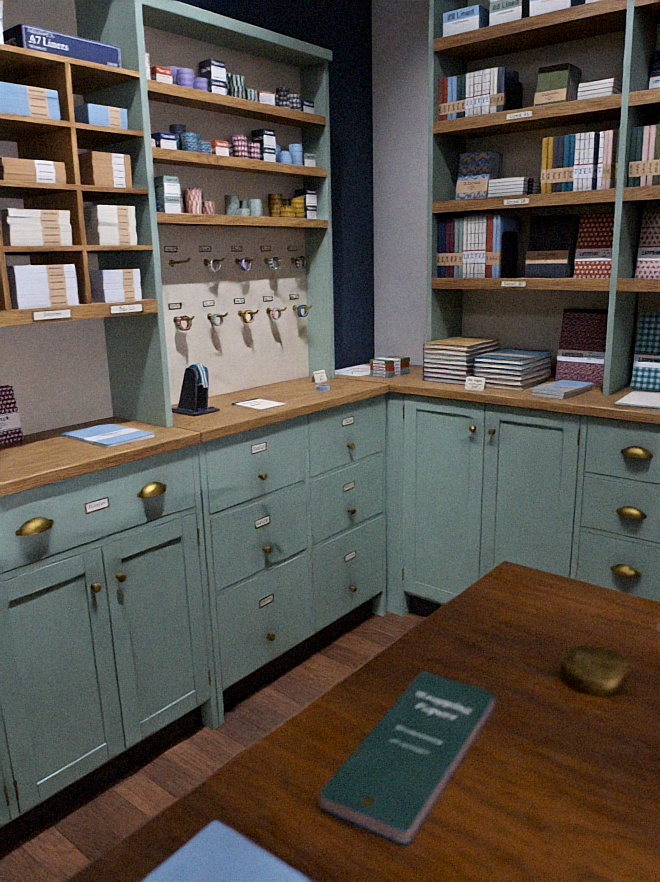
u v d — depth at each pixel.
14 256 1.747
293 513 2.181
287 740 0.609
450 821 0.516
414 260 2.813
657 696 0.655
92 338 1.949
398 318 2.919
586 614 0.811
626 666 0.675
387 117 2.756
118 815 1.724
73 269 1.613
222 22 1.961
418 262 2.803
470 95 2.286
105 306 1.683
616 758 0.575
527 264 2.388
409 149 2.724
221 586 1.983
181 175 2.090
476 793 0.542
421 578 2.584
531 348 2.544
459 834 0.503
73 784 1.745
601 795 0.536
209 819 0.523
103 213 1.651
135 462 1.698
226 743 1.984
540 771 0.564
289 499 2.157
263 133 2.208
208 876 0.445
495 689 0.675
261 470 2.043
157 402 1.883
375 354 3.033
